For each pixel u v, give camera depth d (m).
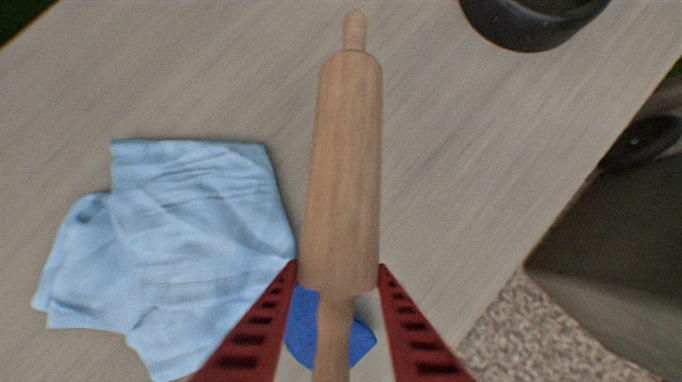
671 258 0.503
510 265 0.302
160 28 0.307
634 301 0.512
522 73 0.327
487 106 0.320
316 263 0.117
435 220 0.302
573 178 0.317
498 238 0.304
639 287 0.510
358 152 0.132
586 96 0.329
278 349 0.094
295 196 0.296
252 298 0.280
